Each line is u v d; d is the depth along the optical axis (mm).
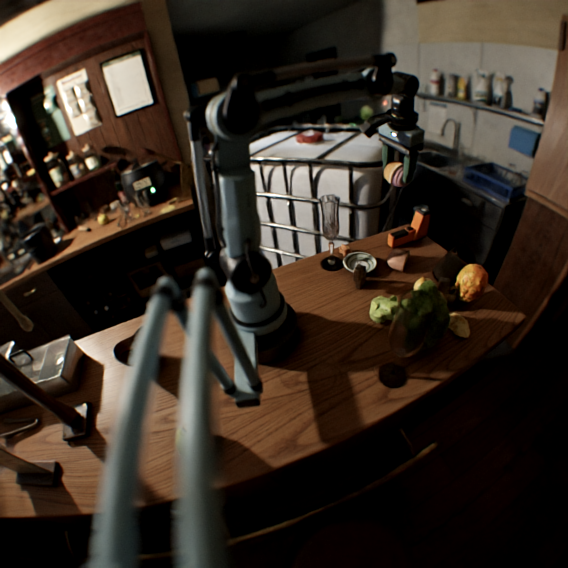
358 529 485
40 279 1308
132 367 151
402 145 480
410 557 411
